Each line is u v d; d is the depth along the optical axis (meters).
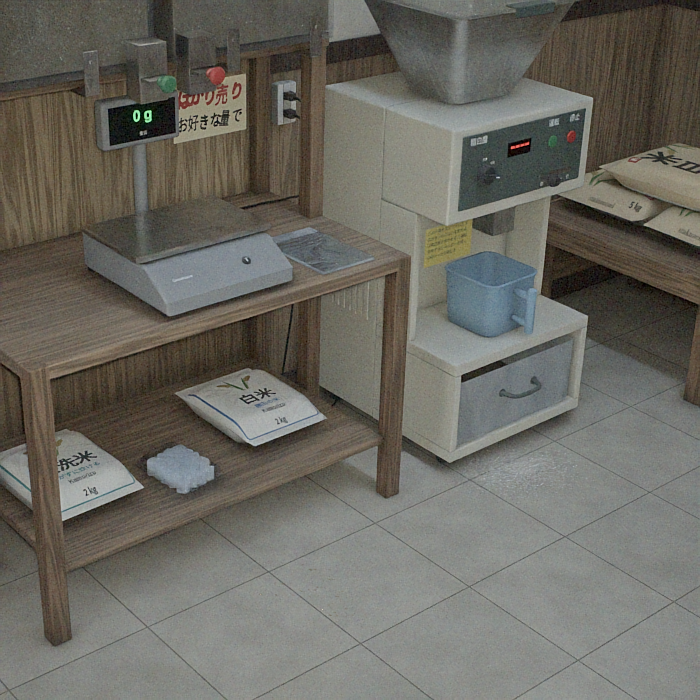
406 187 2.987
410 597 2.733
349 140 3.098
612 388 3.592
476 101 3.030
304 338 3.143
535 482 3.149
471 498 3.078
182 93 2.924
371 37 3.236
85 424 3.013
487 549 2.895
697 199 3.509
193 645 2.575
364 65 3.262
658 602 2.743
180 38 2.506
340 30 3.172
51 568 2.482
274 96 3.097
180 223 2.657
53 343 2.392
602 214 3.772
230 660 2.539
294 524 2.960
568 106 3.041
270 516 2.986
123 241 2.562
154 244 2.553
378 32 3.253
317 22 2.728
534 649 2.595
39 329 2.442
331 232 2.925
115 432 2.985
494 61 2.955
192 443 2.951
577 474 3.187
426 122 2.879
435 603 2.717
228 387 3.049
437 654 2.573
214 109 2.997
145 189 2.716
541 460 3.241
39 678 2.477
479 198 2.949
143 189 2.713
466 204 2.928
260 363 3.312
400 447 3.028
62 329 2.445
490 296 3.100
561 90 3.138
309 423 2.978
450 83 2.943
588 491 3.120
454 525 2.975
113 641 2.579
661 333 3.916
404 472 3.172
